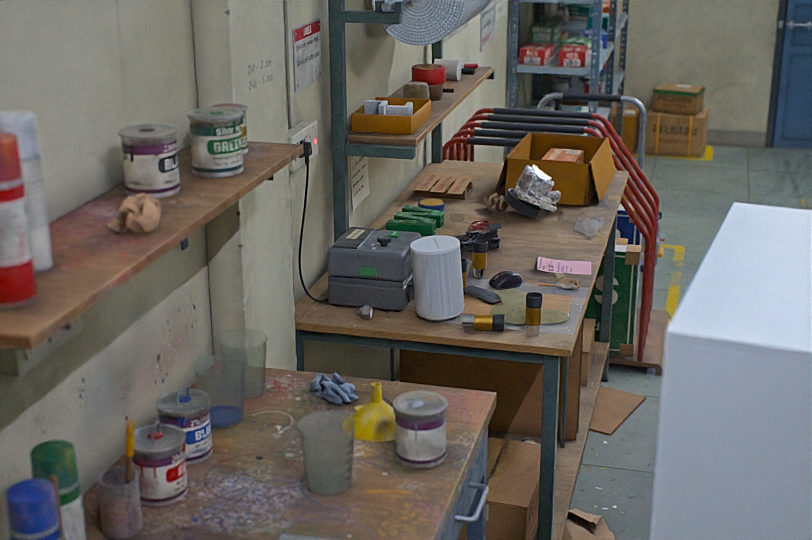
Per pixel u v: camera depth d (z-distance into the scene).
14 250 1.490
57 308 1.514
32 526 1.607
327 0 3.122
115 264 1.671
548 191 3.674
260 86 2.497
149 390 2.284
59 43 1.871
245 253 2.492
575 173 3.791
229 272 2.495
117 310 2.131
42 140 1.846
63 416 1.978
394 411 2.118
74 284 1.596
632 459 3.888
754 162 7.441
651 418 4.162
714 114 7.803
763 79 7.651
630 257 4.413
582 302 3.020
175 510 1.979
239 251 2.472
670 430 1.596
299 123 2.982
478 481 2.326
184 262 2.391
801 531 1.569
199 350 2.500
